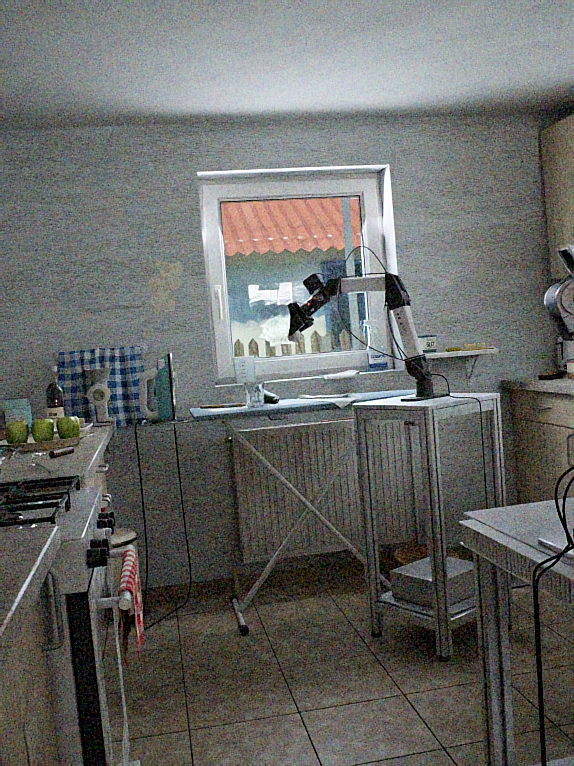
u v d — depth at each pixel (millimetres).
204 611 3258
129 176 3348
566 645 2605
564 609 2935
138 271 3369
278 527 3431
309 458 3445
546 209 3666
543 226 3706
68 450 2142
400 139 3562
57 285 3309
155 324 3390
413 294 3598
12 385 3290
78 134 3303
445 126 3599
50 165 3286
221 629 3032
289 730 2190
